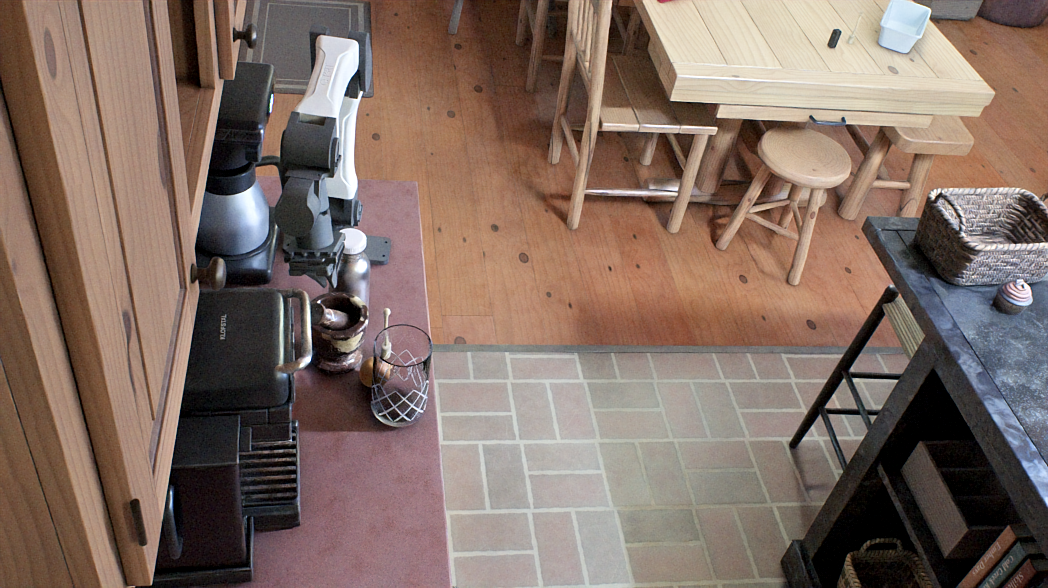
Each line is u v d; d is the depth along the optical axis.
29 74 0.456
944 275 1.975
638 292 3.256
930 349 1.934
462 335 2.999
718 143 3.460
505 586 2.381
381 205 1.948
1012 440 1.672
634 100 3.286
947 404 2.092
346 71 1.486
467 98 4.019
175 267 0.854
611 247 3.415
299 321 1.682
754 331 3.188
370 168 3.574
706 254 3.456
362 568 1.348
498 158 3.728
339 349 1.557
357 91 1.582
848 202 3.682
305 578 1.326
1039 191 4.063
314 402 1.554
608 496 2.621
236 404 1.181
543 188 3.622
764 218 3.664
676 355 3.057
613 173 3.754
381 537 1.388
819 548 2.368
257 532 1.368
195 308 0.982
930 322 1.887
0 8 0.433
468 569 2.403
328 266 1.434
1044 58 5.037
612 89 3.321
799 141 3.242
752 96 2.922
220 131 1.502
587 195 3.626
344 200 1.701
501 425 2.755
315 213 1.358
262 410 1.198
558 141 3.672
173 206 0.861
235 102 1.538
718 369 3.035
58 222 0.516
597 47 2.969
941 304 1.923
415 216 1.937
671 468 2.720
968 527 1.895
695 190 3.612
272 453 1.422
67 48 0.502
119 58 0.622
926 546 1.978
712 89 2.874
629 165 3.809
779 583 2.489
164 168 0.829
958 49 4.982
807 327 3.236
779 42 3.067
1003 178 4.102
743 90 2.889
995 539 1.931
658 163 3.846
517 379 2.894
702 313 3.220
